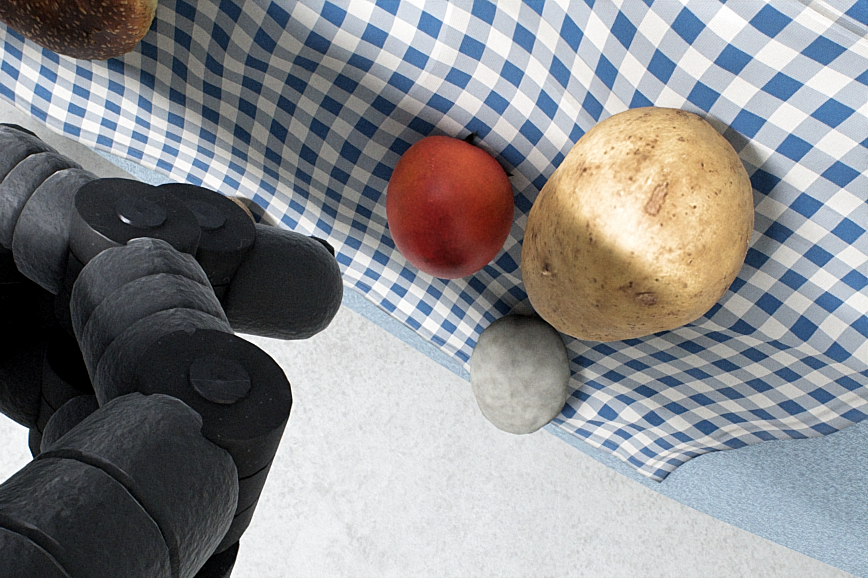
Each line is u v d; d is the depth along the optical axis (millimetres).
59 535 99
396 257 471
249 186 477
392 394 636
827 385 402
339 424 615
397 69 356
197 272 151
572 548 642
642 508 672
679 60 298
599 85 320
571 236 290
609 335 320
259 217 497
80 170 159
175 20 396
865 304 353
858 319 361
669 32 292
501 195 358
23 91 496
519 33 315
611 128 290
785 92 292
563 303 314
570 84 326
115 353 135
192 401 124
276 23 363
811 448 449
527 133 355
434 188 348
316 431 608
